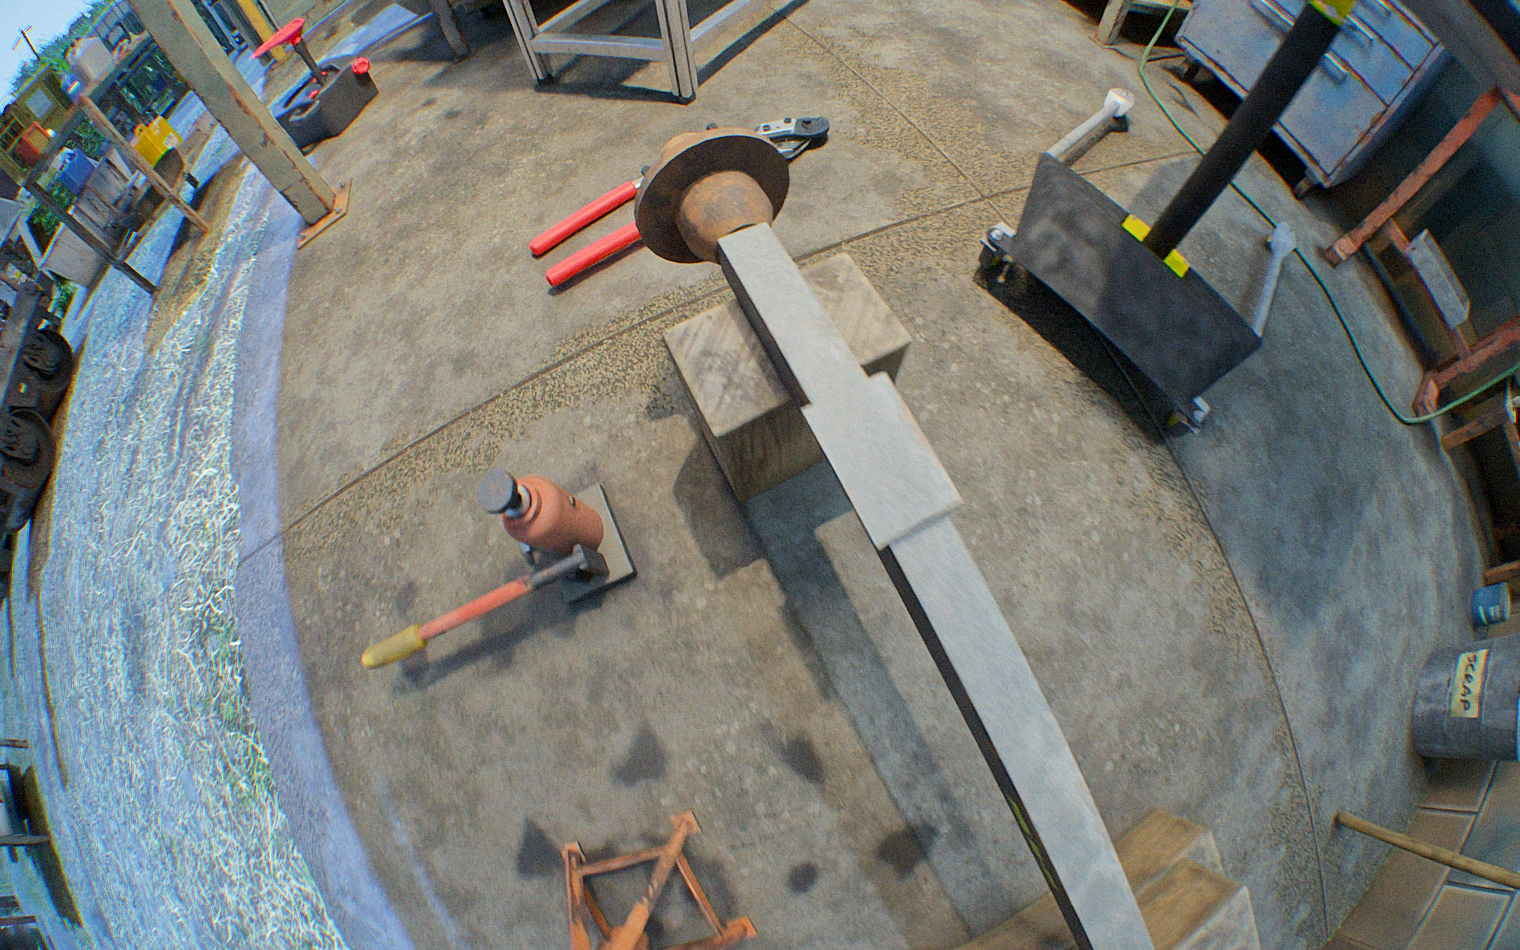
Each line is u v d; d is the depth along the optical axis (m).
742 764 0.544
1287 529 0.623
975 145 0.865
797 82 0.926
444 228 0.809
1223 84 1.117
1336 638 0.557
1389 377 0.737
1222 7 0.734
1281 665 0.553
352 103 0.965
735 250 0.419
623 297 0.741
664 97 0.913
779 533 0.631
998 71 0.973
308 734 0.515
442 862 0.475
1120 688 0.562
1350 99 0.556
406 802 0.500
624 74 0.955
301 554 0.607
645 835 0.511
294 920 0.386
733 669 0.580
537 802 0.518
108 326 0.864
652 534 0.630
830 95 0.909
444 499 0.641
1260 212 0.868
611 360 0.706
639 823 0.516
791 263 0.414
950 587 0.333
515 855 0.491
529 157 0.863
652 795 0.529
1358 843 0.409
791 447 0.543
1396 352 0.766
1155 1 0.930
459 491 0.645
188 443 0.677
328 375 0.711
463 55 1.051
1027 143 0.877
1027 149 0.870
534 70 0.917
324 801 0.481
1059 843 0.272
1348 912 0.349
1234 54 0.805
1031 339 0.721
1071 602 0.601
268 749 0.495
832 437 0.357
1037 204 0.663
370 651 0.472
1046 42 1.057
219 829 0.417
